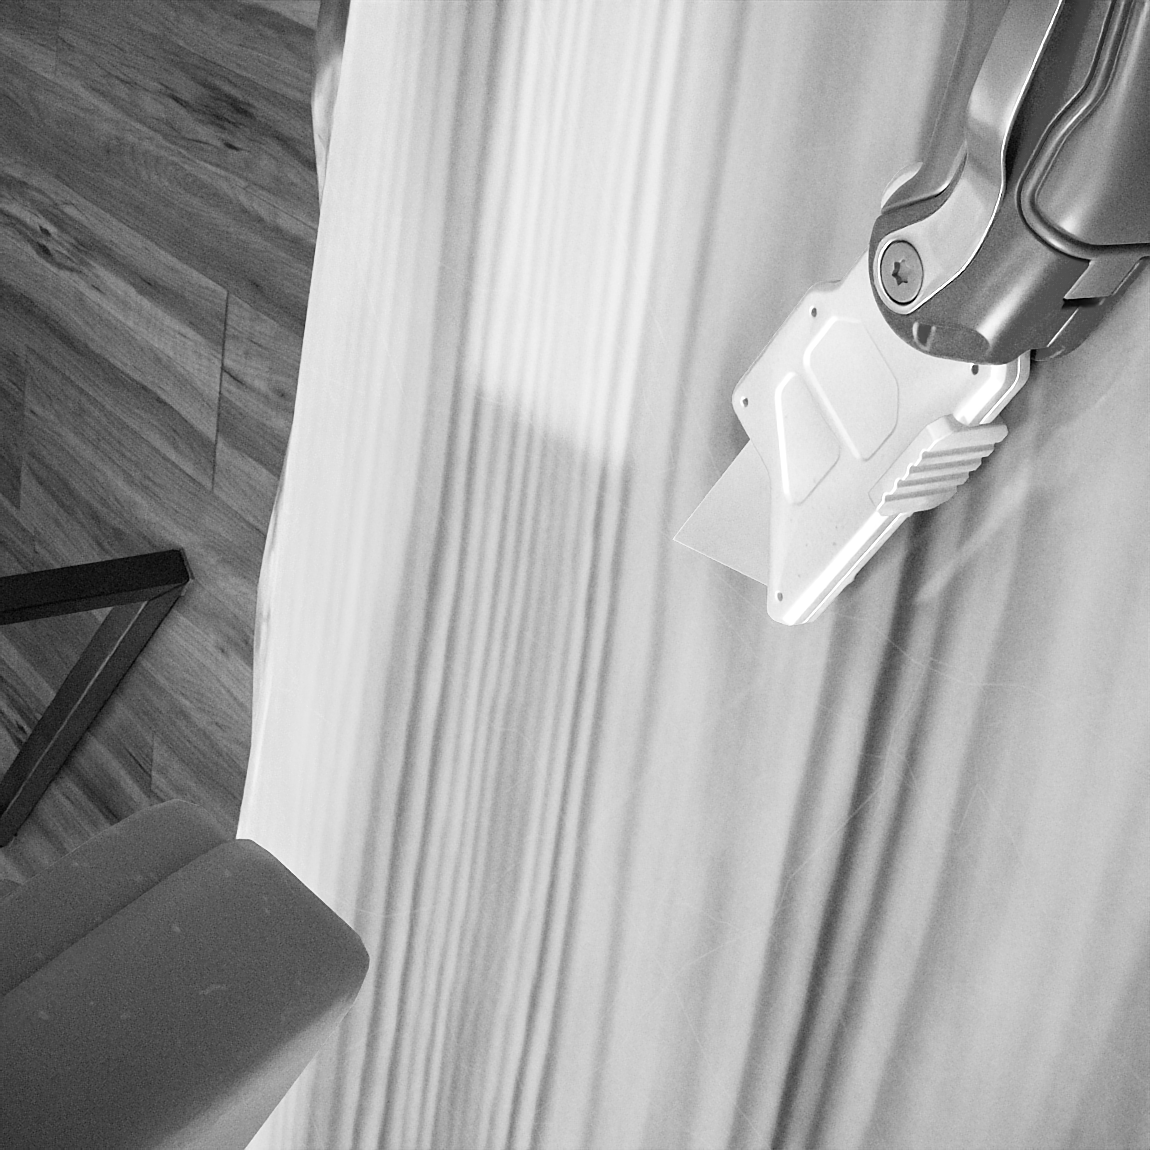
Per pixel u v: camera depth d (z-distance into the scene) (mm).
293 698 445
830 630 318
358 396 411
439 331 387
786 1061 338
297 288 1985
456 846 404
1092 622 279
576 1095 384
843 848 322
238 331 2081
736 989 345
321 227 414
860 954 322
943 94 287
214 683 2210
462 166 375
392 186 393
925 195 263
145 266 2218
